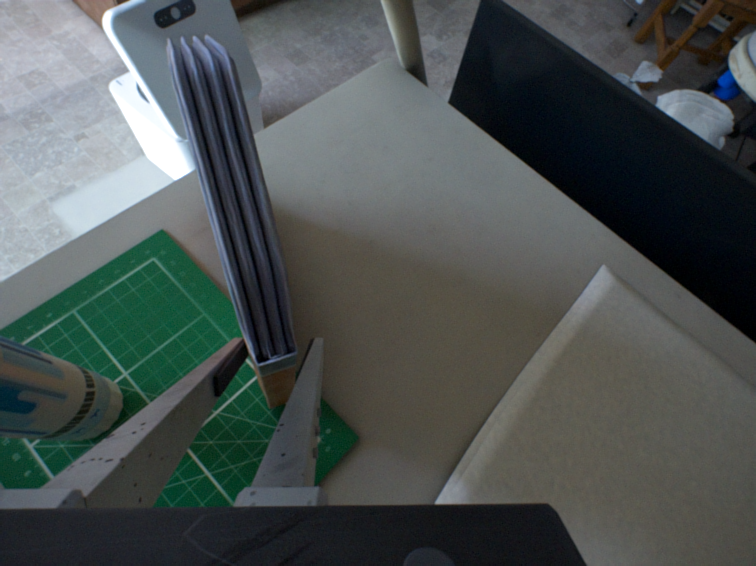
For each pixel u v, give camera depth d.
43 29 1.477
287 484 0.077
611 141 0.316
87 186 1.231
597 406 0.247
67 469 0.081
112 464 0.083
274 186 0.281
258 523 0.050
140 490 0.091
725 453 0.247
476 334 0.257
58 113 1.329
